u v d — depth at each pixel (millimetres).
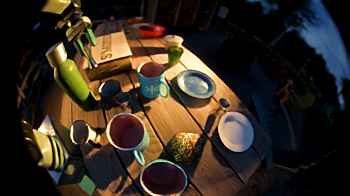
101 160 198
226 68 2089
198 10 2813
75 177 114
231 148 315
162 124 343
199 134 348
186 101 431
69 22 115
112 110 323
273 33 17919
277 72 2464
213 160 291
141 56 565
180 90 462
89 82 362
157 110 373
